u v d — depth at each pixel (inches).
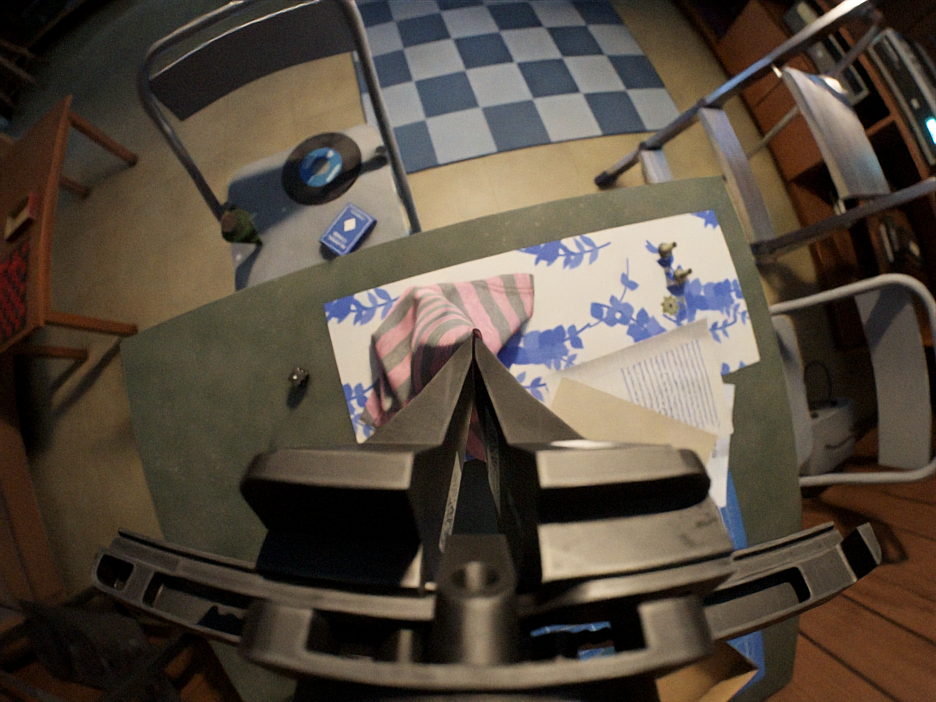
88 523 40.51
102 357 42.76
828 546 2.07
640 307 15.36
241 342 15.20
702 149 45.84
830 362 43.50
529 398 3.48
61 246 44.21
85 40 49.01
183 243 44.16
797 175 40.77
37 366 42.45
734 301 15.44
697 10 45.35
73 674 20.56
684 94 46.67
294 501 2.01
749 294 15.56
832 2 22.52
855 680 10.82
